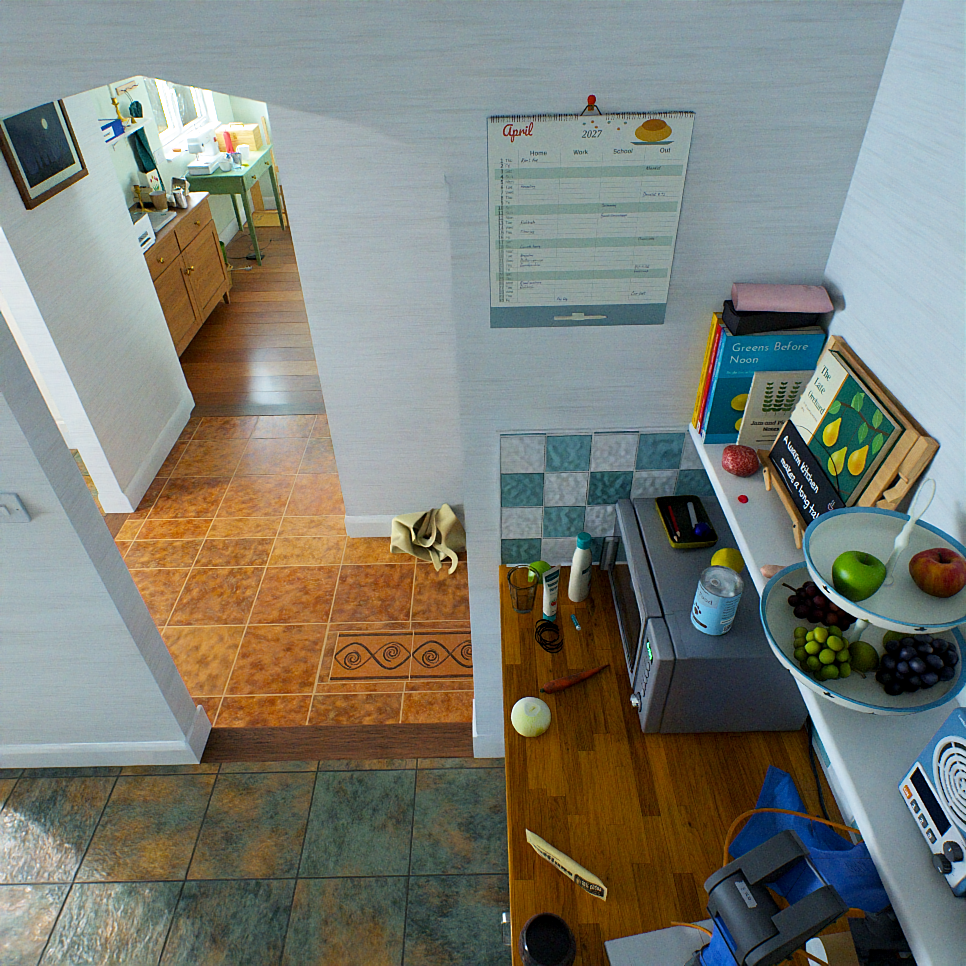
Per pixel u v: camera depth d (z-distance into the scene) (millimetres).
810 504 1185
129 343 3373
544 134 1130
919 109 1001
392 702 2490
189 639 2732
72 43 1051
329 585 2946
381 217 2294
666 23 1044
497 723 2215
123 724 2192
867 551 922
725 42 1061
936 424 979
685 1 1028
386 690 2530
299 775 2279
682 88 1099
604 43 1059
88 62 1067
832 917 728
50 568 1753
